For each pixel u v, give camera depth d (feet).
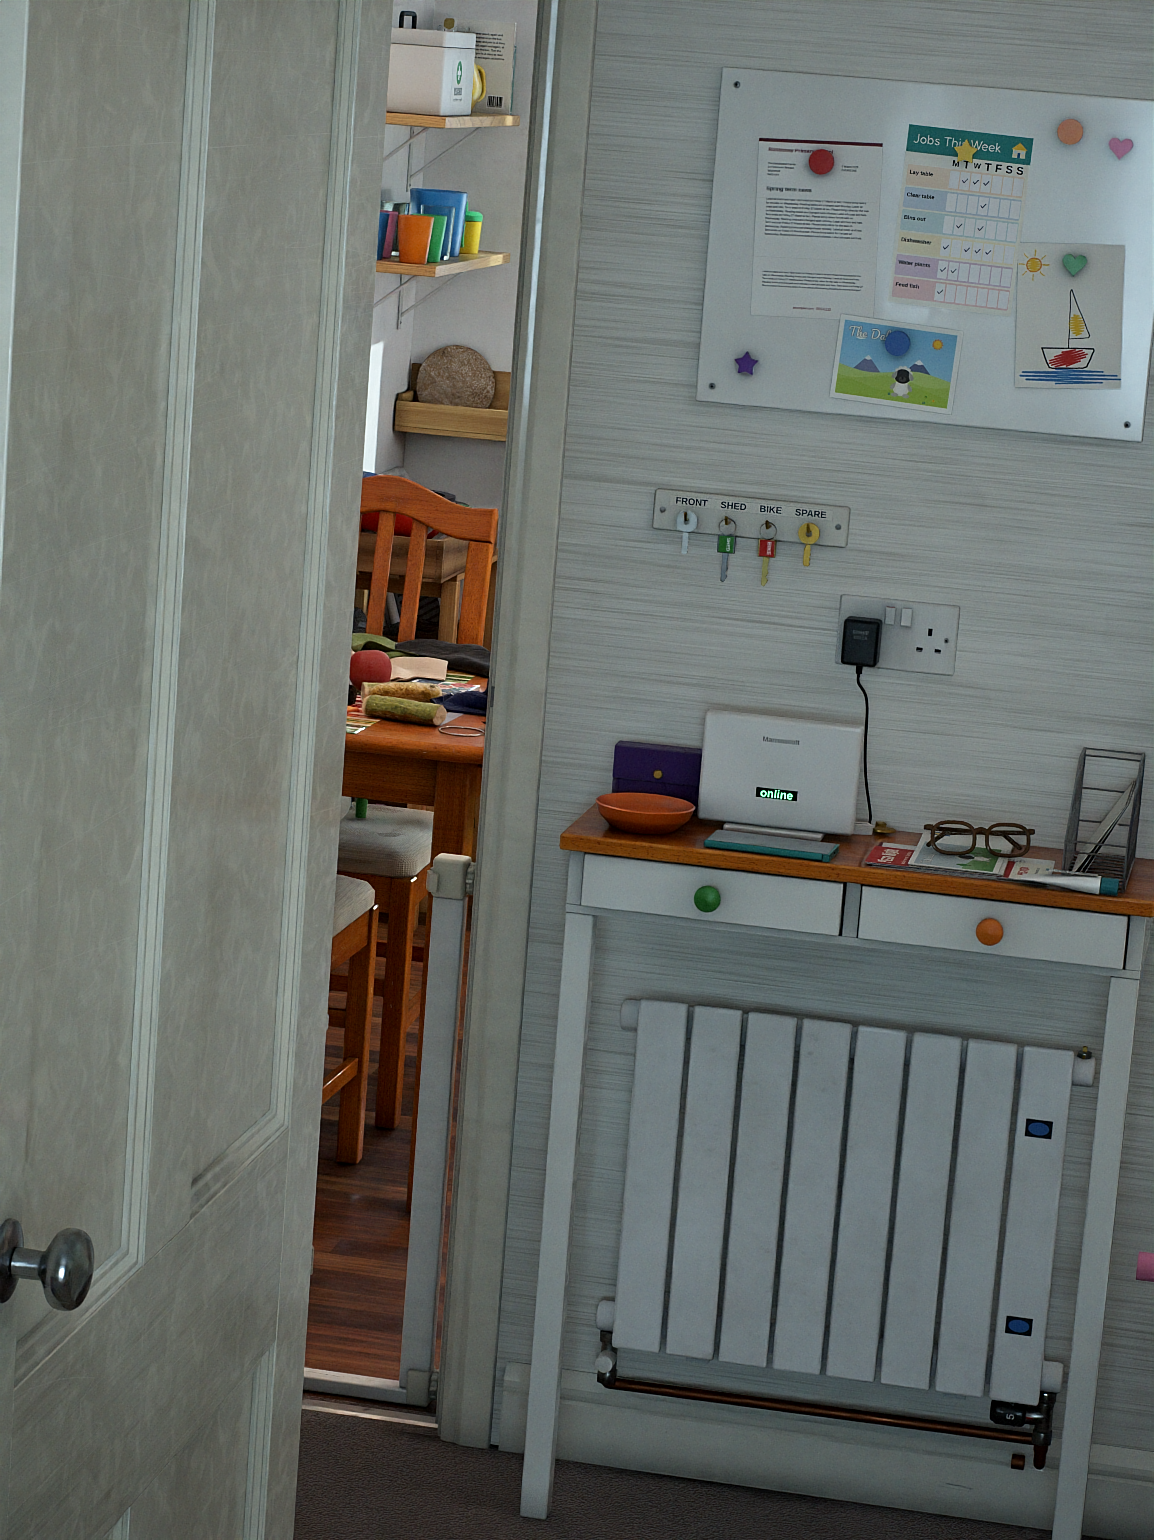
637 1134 15.752
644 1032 15.674
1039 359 15.138
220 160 8.460
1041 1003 15.612
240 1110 9.665
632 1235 15.829
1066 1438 15.113
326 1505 15.586
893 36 15.083
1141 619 15.274
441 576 25.200
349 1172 20.100
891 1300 15.659
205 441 8.584
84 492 7.913
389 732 18.989
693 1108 15.687
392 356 28.040
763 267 15.293
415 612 21.882
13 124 7.190
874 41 15.100
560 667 15.771
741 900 14.959
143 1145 8.756
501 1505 15.728
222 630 8.885
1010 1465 15.907
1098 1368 15.049
